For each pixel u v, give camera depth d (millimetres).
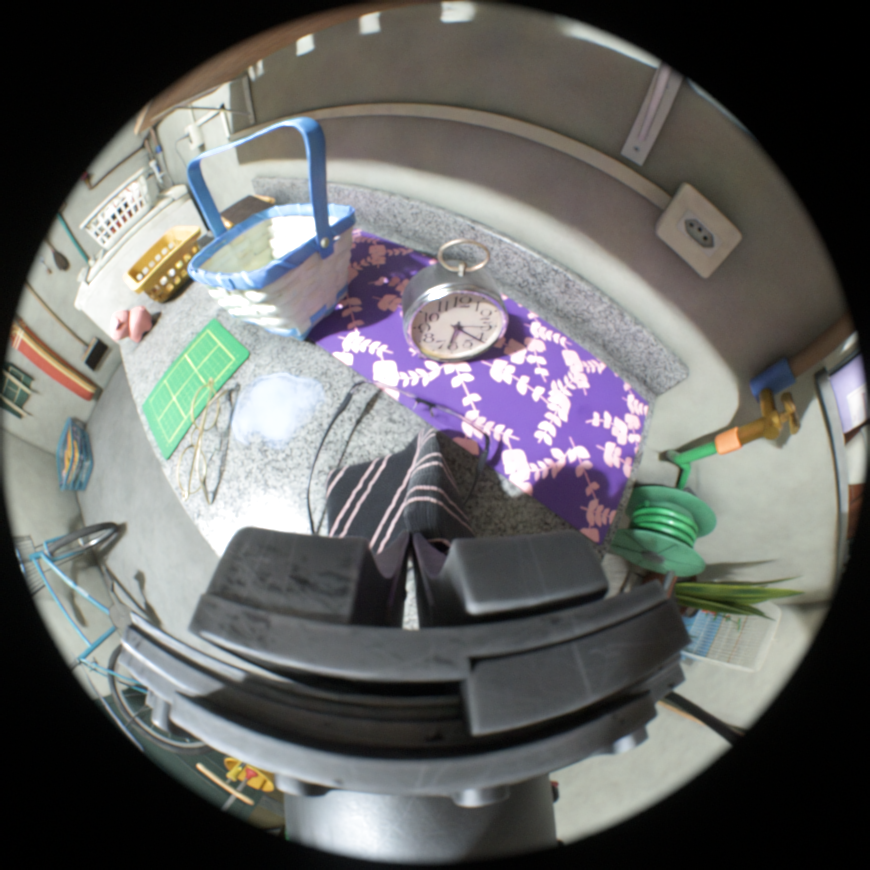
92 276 254
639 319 261
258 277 162
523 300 336
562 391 287
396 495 233
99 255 301
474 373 284
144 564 771
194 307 300
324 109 180
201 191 137
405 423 262
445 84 122
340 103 172
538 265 286
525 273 308
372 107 170
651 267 198
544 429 269
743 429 163
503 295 330
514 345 302
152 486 930
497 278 344
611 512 244
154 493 921
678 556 347
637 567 619
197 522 206
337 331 289
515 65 72
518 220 262
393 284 321
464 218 292
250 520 216
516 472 251
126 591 663
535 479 251
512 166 200
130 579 705
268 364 273
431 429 207
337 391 268
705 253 120
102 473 865
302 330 255
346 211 212
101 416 986
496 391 279
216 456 232
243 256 246
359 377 275
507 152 185
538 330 314
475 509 240
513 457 256
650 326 256
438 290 193
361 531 214
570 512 242
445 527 137
